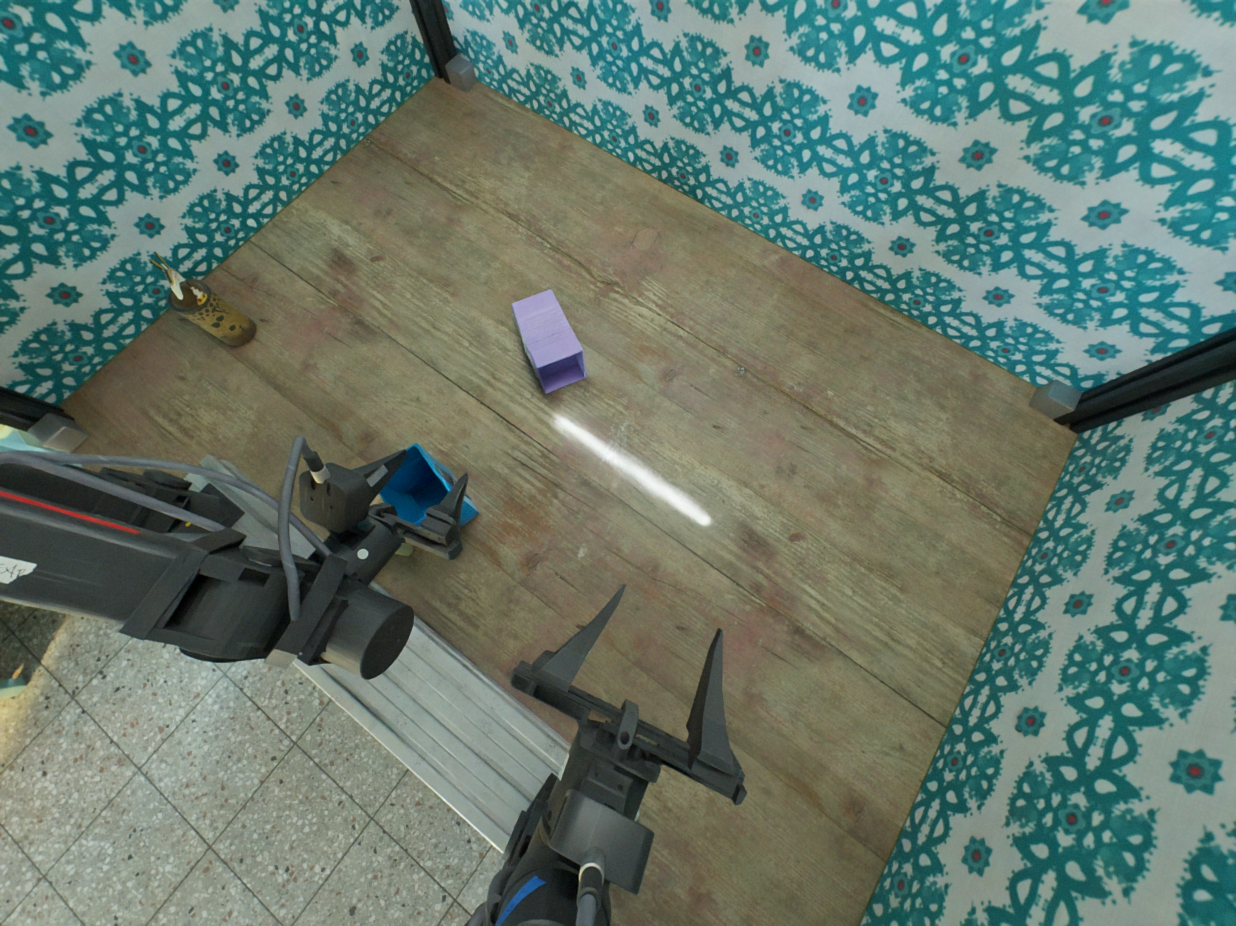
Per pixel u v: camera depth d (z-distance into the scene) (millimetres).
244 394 724
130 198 651
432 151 867
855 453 695
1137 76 416
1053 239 554
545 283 782
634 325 759
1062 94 453
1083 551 566
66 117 562
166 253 721
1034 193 529
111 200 636
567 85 797
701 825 559
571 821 225
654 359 741
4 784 1271
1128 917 339
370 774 1277
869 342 749
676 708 596
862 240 701
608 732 310
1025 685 526
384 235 811
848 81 550
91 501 436
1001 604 632
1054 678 501
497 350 746
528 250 802
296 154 794
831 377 731
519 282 783
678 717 593
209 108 666
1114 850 369
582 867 208
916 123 543
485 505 673
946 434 703
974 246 613
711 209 826
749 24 563
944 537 658
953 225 608
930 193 594
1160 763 377
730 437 702
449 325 759
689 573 645
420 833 1237
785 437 702
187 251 743
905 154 575
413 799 1260
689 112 702
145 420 712
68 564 276
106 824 1245
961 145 534
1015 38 442
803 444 699
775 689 602
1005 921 406
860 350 745
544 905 236
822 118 599
